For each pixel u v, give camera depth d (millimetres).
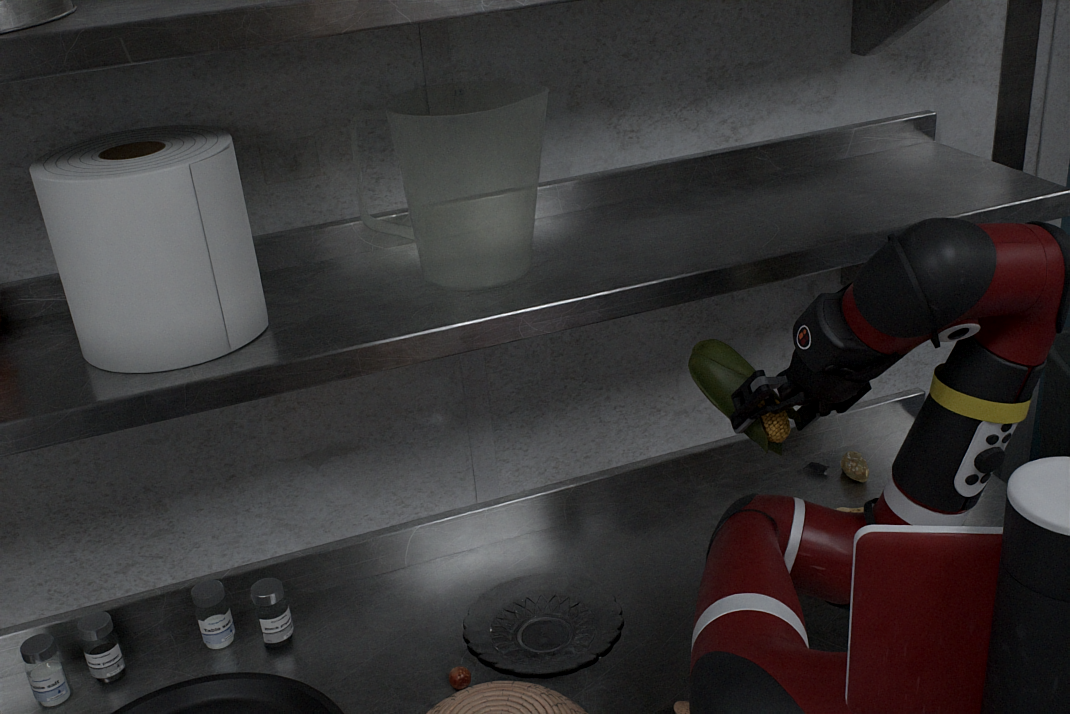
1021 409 1107
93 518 1397
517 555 1562
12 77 920
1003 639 729
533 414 1553
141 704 1325
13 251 1241
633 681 1321
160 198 1033
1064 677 706
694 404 1640
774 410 1176
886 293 998
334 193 1335
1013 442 2397
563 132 1402
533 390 1538
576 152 1419
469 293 1214
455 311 1174
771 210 1371
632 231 1345
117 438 1367
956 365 1123
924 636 773
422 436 1508
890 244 1005
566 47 1359
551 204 1414
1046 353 1082
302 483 1476
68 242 1054
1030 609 699
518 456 1573
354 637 1434
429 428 1507
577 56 1369
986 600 752
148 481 1402
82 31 924
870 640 783
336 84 1285
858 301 1030
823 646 1348
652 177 1446
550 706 1188
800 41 1462
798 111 1502
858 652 792
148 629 1463
